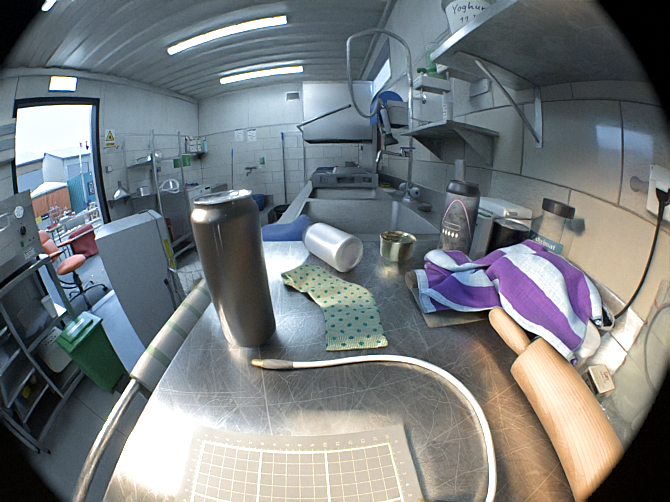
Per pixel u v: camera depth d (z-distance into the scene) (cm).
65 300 63.3
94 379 58.4
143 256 100.0
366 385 17.7
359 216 112.0
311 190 143.3
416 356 20.3
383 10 103.4
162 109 217.8
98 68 83.5
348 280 35.7
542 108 26.0
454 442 10.6
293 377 18.8
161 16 68.8
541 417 8.0
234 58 182.8
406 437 12.2
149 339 106.8
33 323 41.6
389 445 11.5
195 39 114.7
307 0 93.4
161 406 13.2
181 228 244.8
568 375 7.8
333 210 111.1
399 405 15.2
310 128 189.1
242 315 19.7
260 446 11.6
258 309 20.6
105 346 72.5
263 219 341.3
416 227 84.3
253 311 20.2
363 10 106.9
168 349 22.0
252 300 19.8
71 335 53.4
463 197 30.4
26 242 36.9
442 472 8.4
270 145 337.5
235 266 17.8
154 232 103.5
